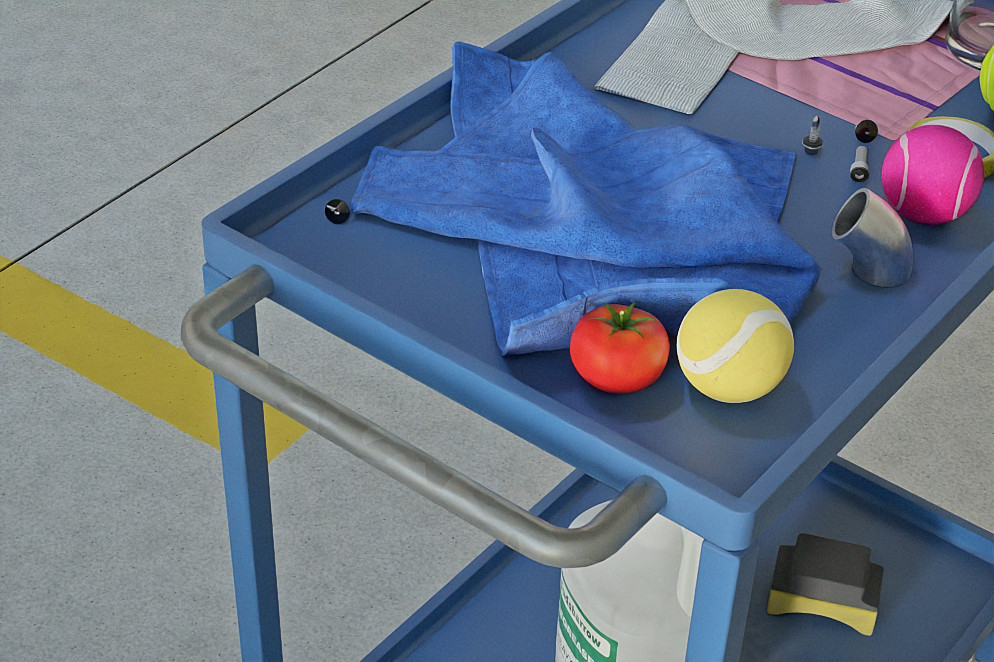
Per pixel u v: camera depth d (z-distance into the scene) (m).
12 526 2.041
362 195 1.169
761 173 1.212
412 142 1.239
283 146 2.688
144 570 1.991
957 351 2.337
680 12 1.387
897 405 2.248
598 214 1.122
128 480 2.106
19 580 1.975
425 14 3.026
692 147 1.194
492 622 1.627
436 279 1.114
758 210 1.138
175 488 2.097
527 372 1.044
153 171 2.626
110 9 3.012
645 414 1.017
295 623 1.935
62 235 2.493
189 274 2.429
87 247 2.472
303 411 0.996
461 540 2.041
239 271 1.113
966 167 1.132
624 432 1.005
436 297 1.099
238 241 1.103
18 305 2.365
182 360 2.283
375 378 2.264
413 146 1.235
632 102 1.288
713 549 0.952
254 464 1.244
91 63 2.869
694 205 1.145
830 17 1.387
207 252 1.126
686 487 0.940
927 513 1.731
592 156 1.210
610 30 1.372
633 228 1.133
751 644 1.614
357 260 1.128
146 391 2.233
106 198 2.568
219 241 1.111
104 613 1.940
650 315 1.023
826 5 1.403
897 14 1.384
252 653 1.371
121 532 2.037
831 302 1.105
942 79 1.324
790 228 1.167
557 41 1.355
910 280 1.125
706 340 0.990
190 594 1.965
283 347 2.309
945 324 1.072
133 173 2.620
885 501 1.759
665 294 1.036
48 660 1.885
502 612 1.637
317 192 1.185
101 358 2.282
